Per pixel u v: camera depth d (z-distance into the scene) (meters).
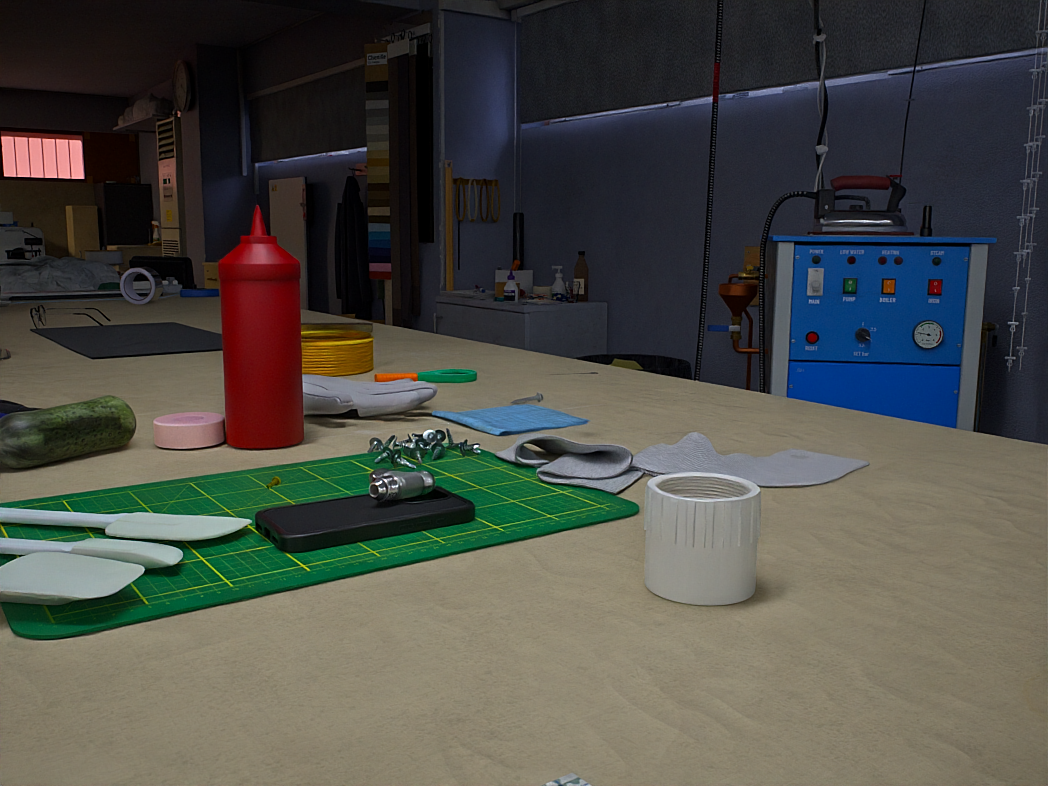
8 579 0.560
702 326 2.465
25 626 0.531
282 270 0.948
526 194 4.380
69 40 6.729
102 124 9.581
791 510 0.775
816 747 0.417
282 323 0.956
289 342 0.965
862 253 2.269
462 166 4.272
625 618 0.555
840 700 0.459
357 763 0.403
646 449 0.921
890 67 2.777
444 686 0.472
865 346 2.300
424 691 0.466
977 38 2.555
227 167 7.036
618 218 3.878
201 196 6.975
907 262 2.255
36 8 5.748
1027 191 2.539
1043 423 2.556
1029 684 0.476
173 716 0.441
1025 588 0.606
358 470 0.879
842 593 0.596
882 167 2.884
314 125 6.089
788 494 0.822
